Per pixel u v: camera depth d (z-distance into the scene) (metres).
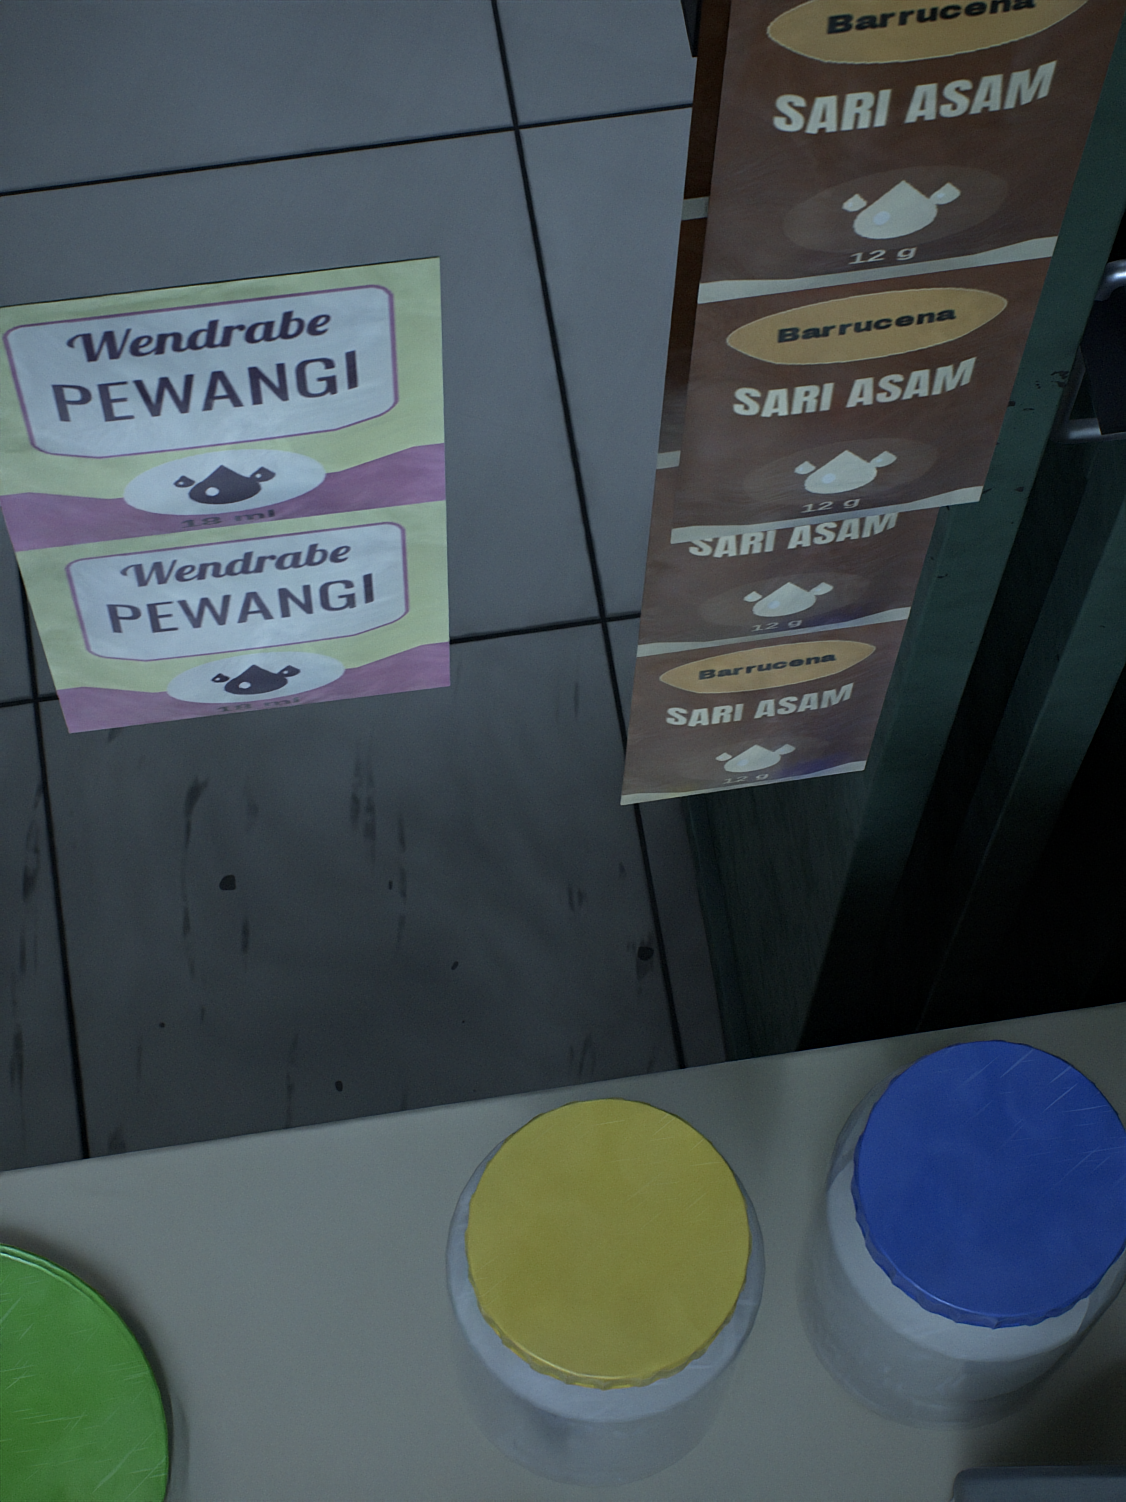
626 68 2.581
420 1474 1.303
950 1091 1.187
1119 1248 1.168
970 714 1.745
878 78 0.526
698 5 1.513
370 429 0.642
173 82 2.569
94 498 0.650
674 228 2.532
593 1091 1.359
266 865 2.345
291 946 2.324
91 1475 1.293
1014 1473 1.201
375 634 0.729
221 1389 1.314
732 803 2.171
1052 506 1.498
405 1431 1.309
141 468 0.640
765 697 0.799
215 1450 1.305
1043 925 2.053
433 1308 1.327
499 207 2.536
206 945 2.323
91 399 0.614
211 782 2.366
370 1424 1.310
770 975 2.102
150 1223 1.336
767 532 0.712
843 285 0.590
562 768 2.375
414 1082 2.291
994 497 1.288
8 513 0.657
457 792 2.367
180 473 0.644
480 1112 1.355
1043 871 2.032
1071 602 1.420
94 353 0.601
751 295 0.588
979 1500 1.197
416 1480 1.302
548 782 2.371
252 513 0.667
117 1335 1.306
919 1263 1.165
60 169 2.540
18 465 0.639
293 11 2.594
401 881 2.343
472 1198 1.171
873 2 0.510
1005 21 0.519
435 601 0.723
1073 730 1.528
